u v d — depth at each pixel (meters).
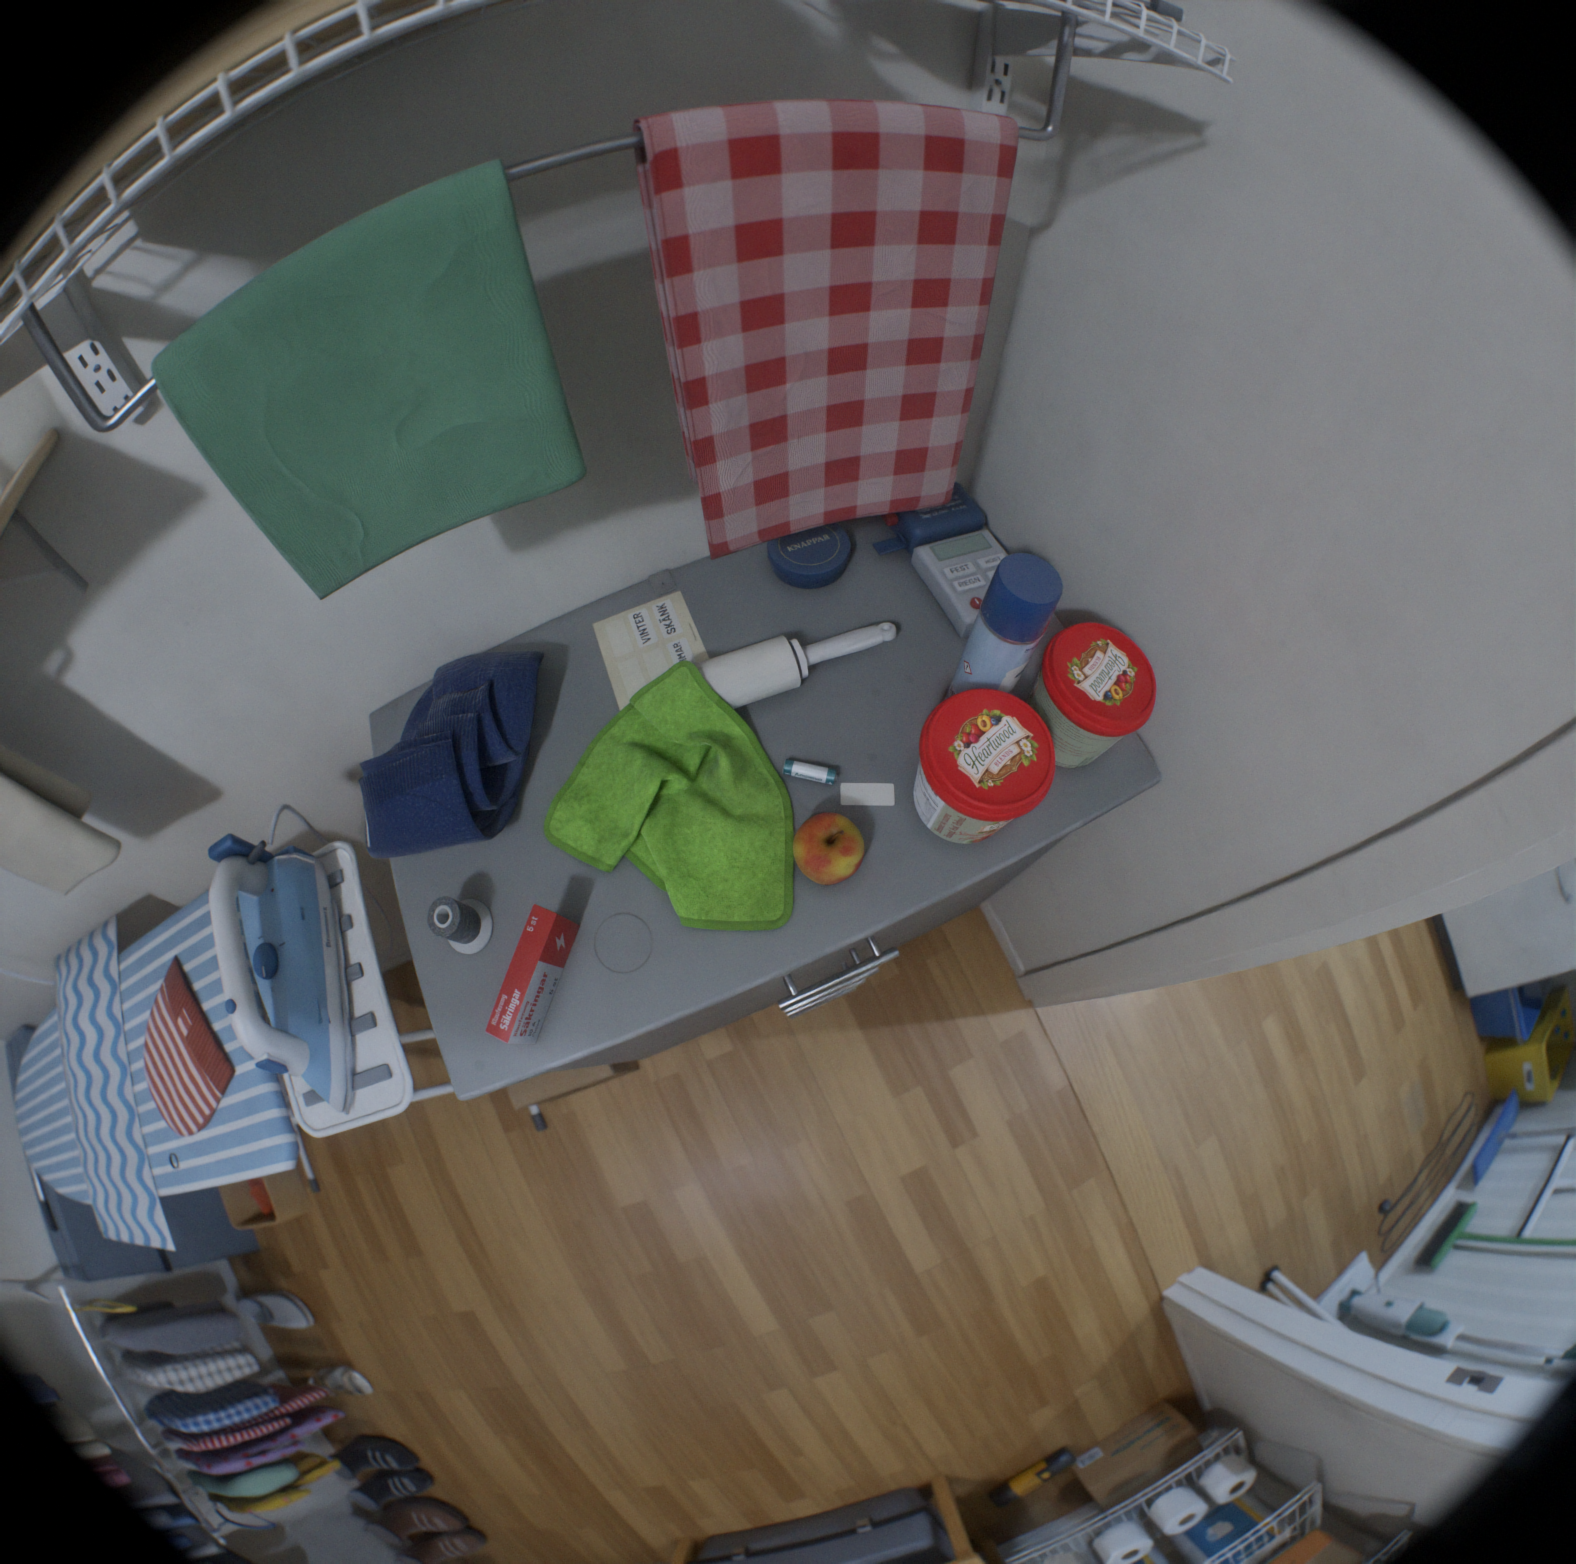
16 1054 0.515
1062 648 0.524
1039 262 0.422
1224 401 0.349
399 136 0.157
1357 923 0.418
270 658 0.491
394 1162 1.202
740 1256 1.157
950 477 0.480
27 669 0.251
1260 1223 1.092
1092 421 0.504
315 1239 1.094
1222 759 0.551
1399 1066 1.191
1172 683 0.583
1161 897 0.744
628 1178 1.219
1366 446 0.249
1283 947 0.533
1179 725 0.599
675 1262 1.149
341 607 0.500
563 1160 1.229
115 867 0.536
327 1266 1.067
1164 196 0.253
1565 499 0.106
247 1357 0.594
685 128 0.167
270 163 0.112
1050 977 1.167
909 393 0.388
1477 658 0.230
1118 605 0.613
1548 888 0.779
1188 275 0.295
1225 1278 1.047
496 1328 1.057
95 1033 0.457
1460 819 0.274
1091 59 0.175
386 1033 0.523
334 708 0.607
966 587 0.638
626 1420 0.975
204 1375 0.436
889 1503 0.822
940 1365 1.038
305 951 0.491
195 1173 0.422
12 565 0.173
